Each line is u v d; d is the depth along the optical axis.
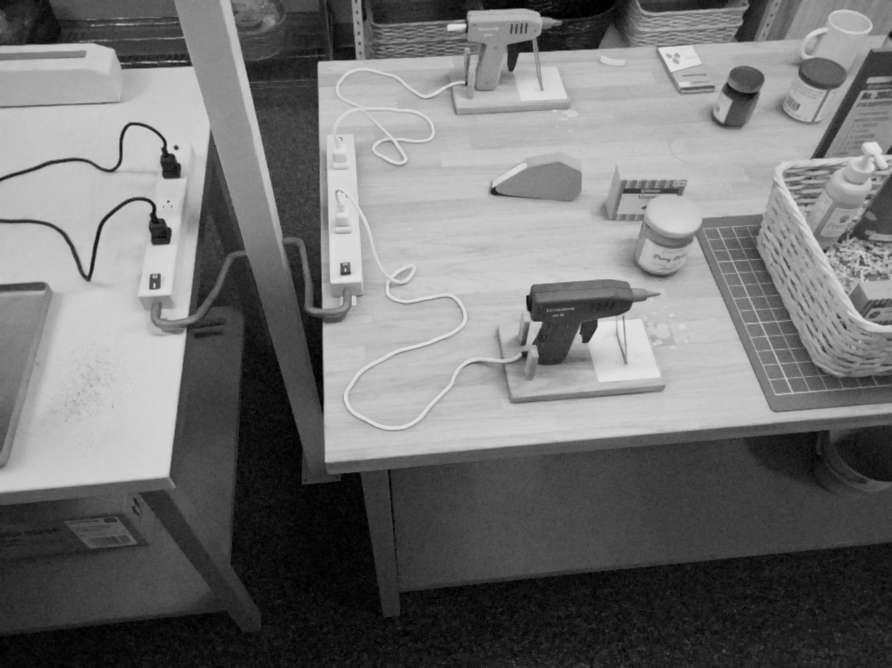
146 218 1.220
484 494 1.696
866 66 1.097
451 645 1.690
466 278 1.160
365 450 0.978
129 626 1.700
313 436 1.761
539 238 1.215
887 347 0.987
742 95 1.337
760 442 1.793
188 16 0.896
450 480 1.714
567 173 1.219
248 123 1.028
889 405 1.039
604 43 2.924
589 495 1.701
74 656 1.660
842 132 1.196
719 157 1.345
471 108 1.390
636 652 1.691
